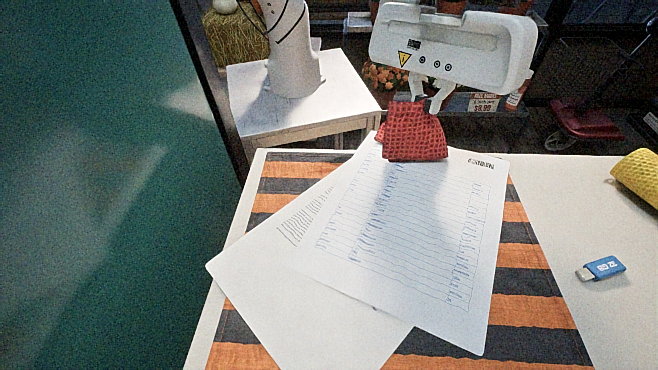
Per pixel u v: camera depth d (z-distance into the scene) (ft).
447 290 1.058
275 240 1.214
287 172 1.466
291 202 1.341
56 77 0.761
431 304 1.027
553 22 5.382
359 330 0.982
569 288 1.059
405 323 0.991
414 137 1.386
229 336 0.983
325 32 5.759
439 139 1.421
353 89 2.905
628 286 1.058
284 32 2.434
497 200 1.312
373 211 1.291
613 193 1.330
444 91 1.220
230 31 4.420
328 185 1.400
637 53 4.290
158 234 1.187
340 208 1.309
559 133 5.481
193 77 1.411
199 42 1.457
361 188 1.379
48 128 0.744
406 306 1.024
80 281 0.846
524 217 1.256
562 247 1.164
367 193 1.357
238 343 0.969
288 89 2.786
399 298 1.039
